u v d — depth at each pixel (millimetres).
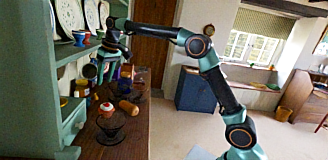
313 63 2891
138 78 1299
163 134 1954
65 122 485
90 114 722
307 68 2923
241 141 363
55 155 462
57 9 588
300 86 2764
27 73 365
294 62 2865
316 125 2972
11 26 323
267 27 2884
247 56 3168
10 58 349
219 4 2348
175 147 1775
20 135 433
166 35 410
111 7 1363
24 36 333
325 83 2942
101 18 1146
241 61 3217
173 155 1658
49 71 368
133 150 564
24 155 462
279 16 2839
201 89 2445
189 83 2385
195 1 2304
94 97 840
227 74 3273
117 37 509
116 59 565
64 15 658
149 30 427
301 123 2942
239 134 361
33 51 347
